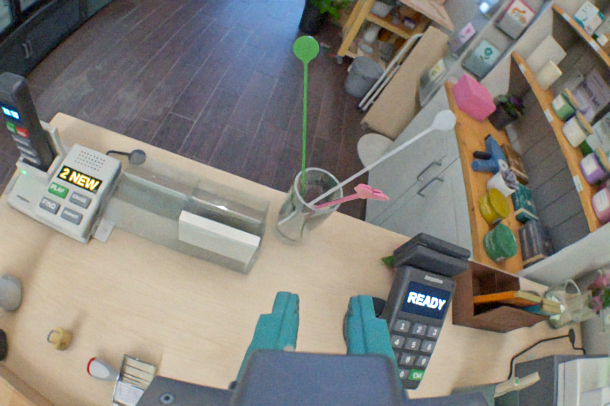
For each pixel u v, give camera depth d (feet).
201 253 1.316
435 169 3.705
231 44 6.823
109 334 1.002
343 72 7.769
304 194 1.328
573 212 2.574
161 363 1.031
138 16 6.313
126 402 0.844
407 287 1.113
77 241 1.115
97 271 1.098
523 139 3.625
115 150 1.362
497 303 1.437
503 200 2.765
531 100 3.590
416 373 1.096
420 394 1.319
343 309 1.422
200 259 1.301
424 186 3.626
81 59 5.100
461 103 3.614
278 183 5.365
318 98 6.857
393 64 5.740
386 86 5.987
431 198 3.580
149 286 1.162
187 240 1.198
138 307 1.103
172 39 6.262
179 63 5.953
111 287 1.094
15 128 0.837
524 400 1.368
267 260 1.412
